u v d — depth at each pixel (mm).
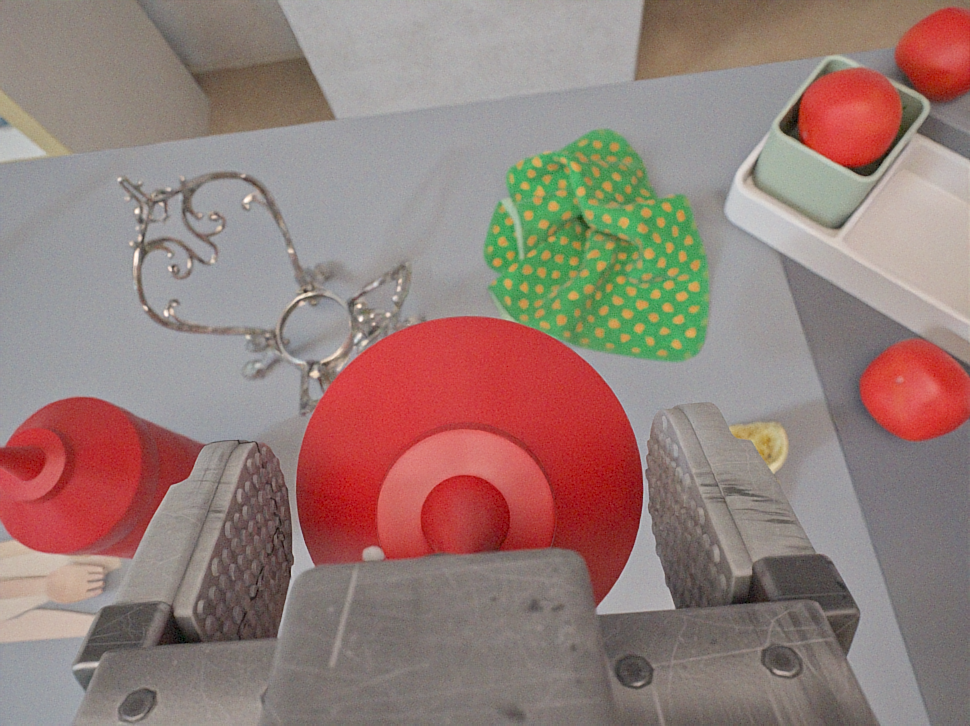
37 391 591
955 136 484
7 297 621
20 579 547
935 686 445
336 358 511
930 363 441
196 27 1490
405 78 1261
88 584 532
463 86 1288
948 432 454
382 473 148
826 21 1406
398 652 68
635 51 1228
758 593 106
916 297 473
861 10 1403
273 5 1446
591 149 582
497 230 572
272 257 597
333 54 1198
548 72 1265
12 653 533
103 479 351
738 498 119
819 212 506
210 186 625
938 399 436
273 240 601
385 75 1251
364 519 151
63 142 1056
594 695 63
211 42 1531
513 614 70
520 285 537
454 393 151
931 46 515
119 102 1210
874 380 461
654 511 157
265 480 148
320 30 1147
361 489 152
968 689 442
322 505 160
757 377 516
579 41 1198
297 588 76
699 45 1430
